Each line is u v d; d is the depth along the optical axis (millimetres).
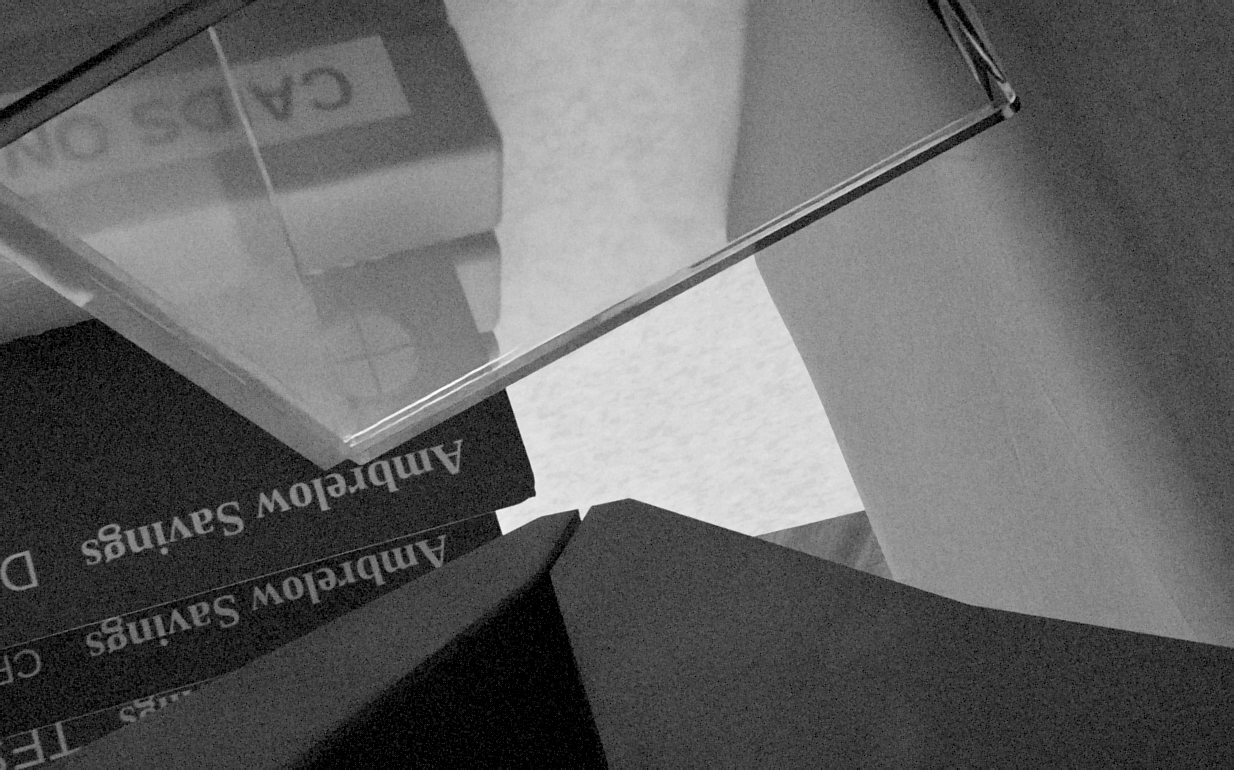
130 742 79
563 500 494
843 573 81
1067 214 303
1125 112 306
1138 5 313
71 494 343
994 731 57
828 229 392
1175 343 293
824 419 502
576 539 101
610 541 98
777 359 477
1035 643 65
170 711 83
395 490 348
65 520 342
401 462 349
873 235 372
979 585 369
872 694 63
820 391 414
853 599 76
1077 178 304
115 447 346
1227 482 286
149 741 78
